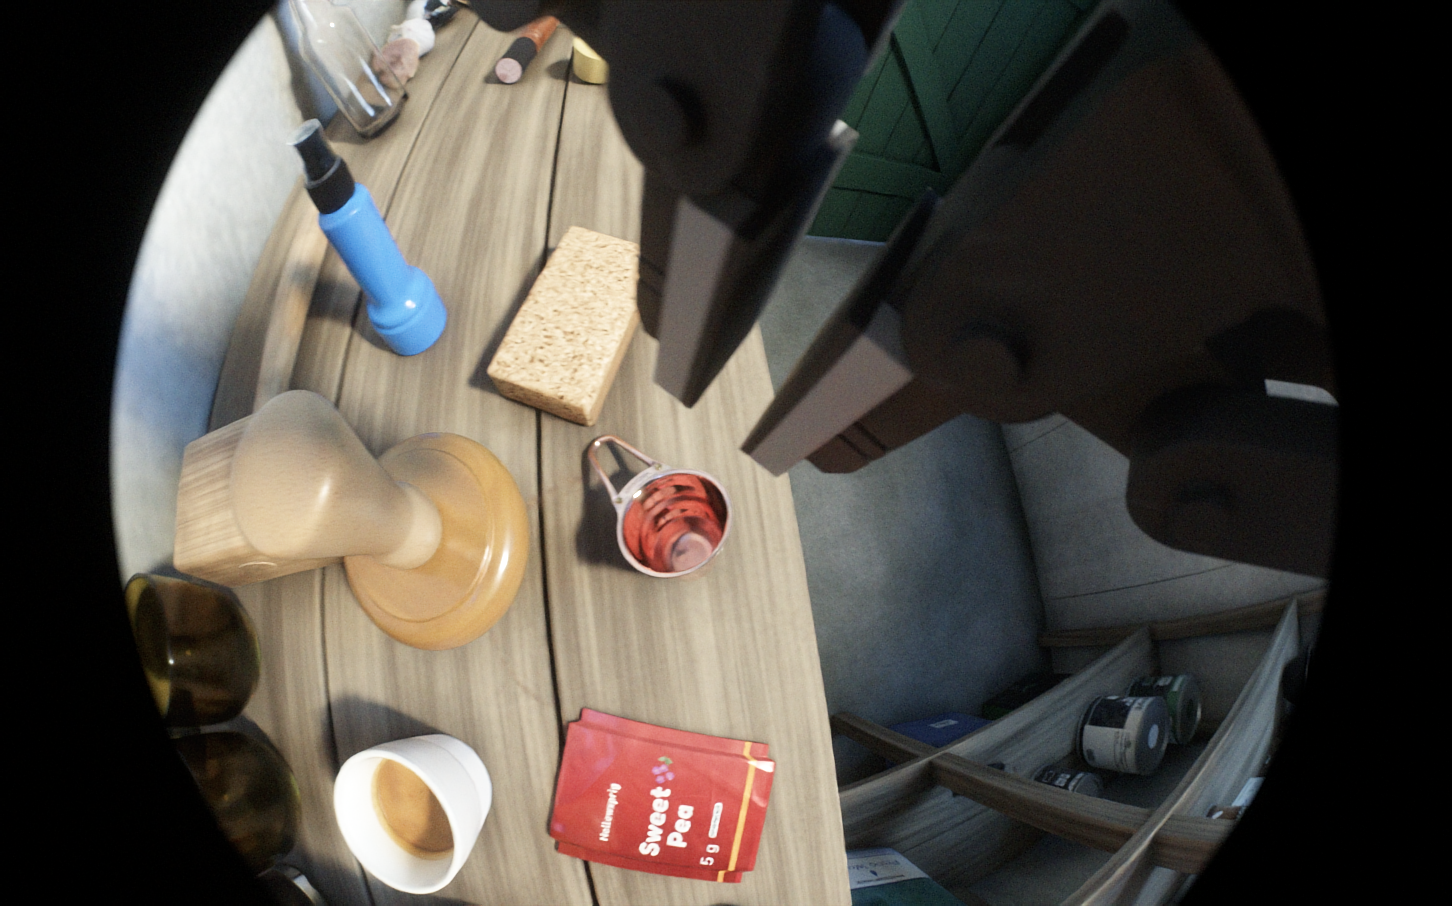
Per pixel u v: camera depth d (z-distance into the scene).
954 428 1.313
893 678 1.037
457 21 0.381
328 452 0.086
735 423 0.263
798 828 0.196
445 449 0.182
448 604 0.159
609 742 0.192
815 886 0.185
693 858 0.179
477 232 0.275
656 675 0.211
